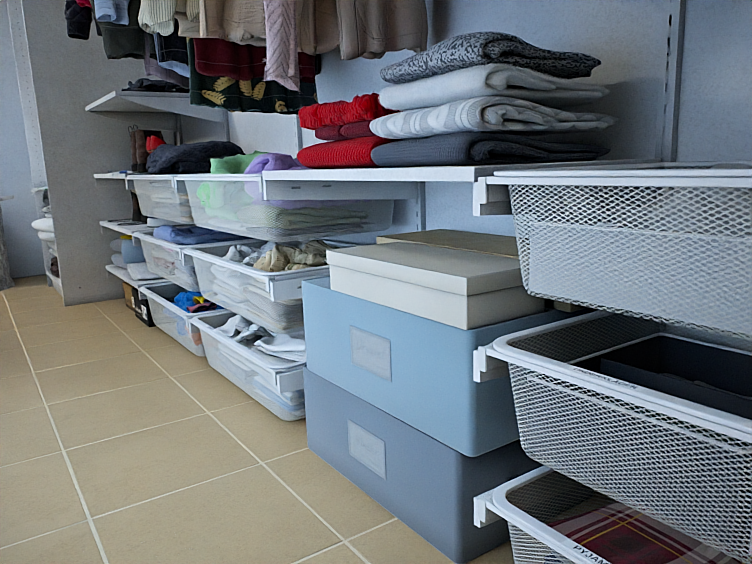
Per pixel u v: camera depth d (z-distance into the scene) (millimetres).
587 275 663
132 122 2791
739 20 836
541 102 941
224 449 1330
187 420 1491
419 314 905
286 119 1998
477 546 931
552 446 740
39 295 3086
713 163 851
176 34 1404
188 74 1475
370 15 1204
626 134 1000
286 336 1575
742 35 836
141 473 1237
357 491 1140
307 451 1307
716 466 547
